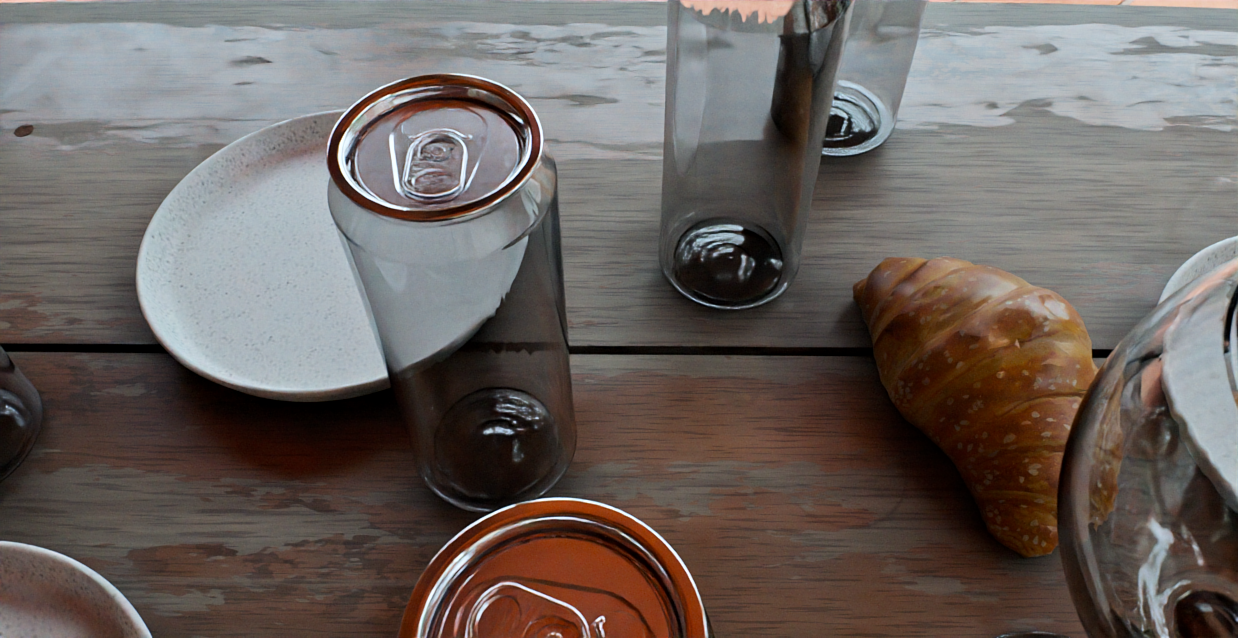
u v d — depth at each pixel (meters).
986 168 0.520
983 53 0.579
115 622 0.362
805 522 0.398
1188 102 0.554
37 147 0.529
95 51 0.579
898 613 0.375
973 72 0.568
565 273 0.476
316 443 0.420
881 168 0.520
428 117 0.296
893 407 0.431
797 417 0.428
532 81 0.563
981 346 0.388
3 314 0.460
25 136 0.535
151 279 0.454
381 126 0.293
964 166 0.521
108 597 0.359
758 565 0.387
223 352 0.438
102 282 0.472
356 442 0.420
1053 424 0.381
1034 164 0.522
